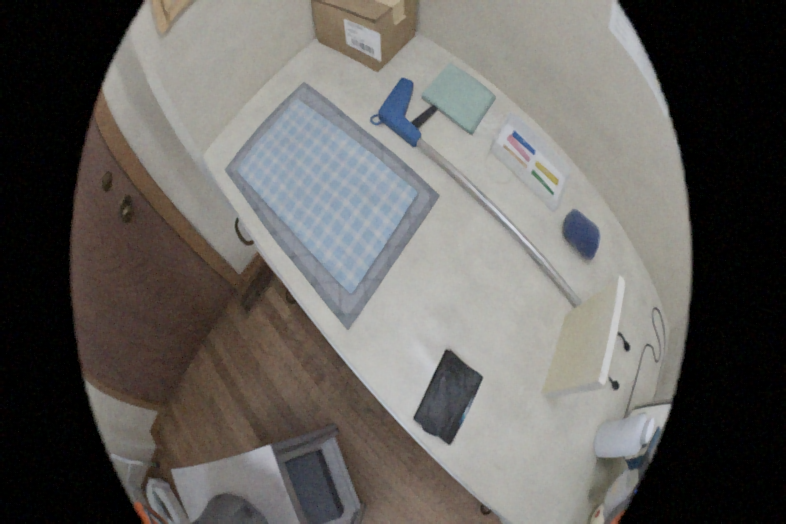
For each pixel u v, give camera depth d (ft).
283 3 2.096
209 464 1.786
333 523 3.527
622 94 1.293
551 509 1.418
